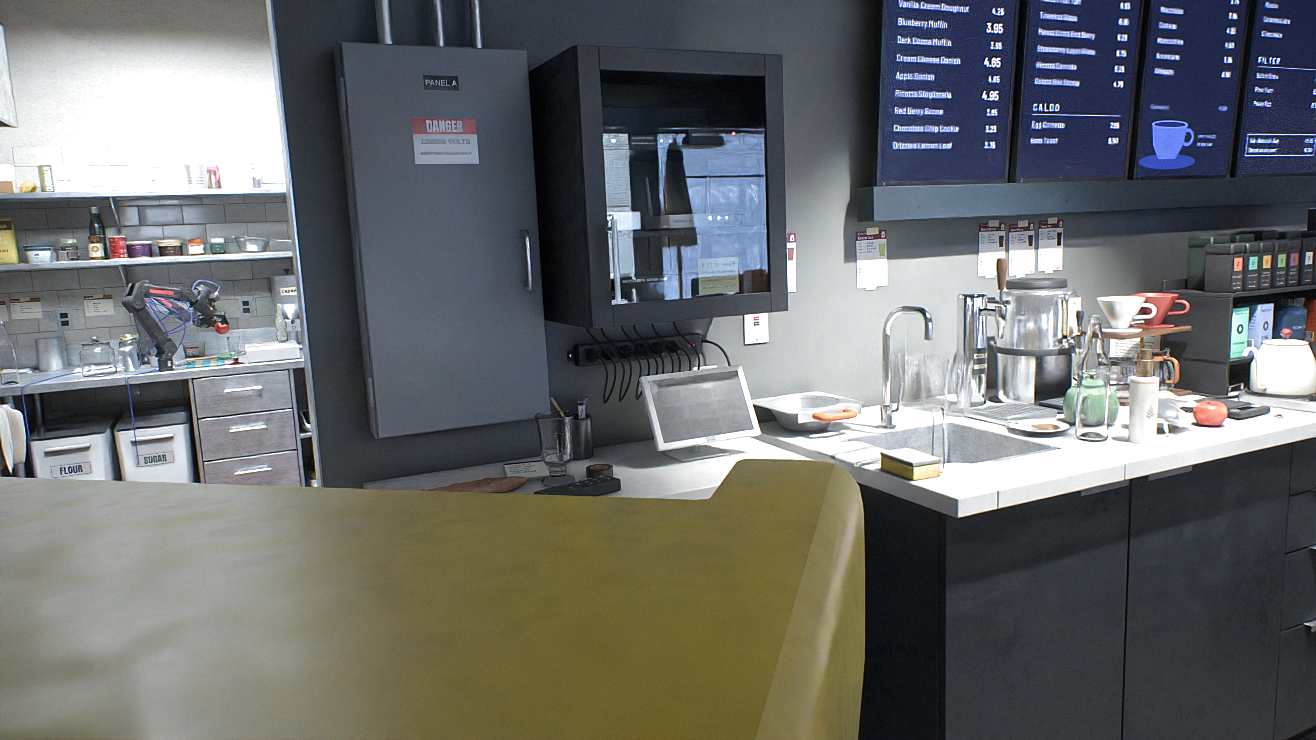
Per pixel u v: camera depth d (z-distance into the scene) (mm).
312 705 259
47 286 4568
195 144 4774
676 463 1997
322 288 1875
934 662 1761
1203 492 2014
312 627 315
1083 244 2815
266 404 4416
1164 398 2072
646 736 235
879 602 1899
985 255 2644
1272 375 2288
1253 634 2162
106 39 4551
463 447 2044
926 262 2555
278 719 252
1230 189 2933
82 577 377
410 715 251
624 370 2040
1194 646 2067
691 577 348
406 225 1827
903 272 2524
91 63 4536
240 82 4830
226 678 279
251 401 4386
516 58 1882
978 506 1680
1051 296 2349
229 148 4845
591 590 339
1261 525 2123
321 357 1890
